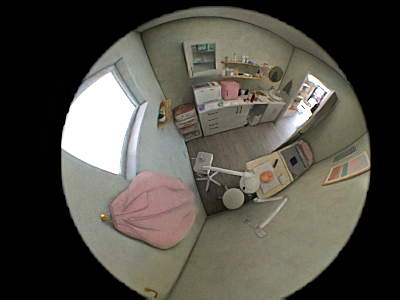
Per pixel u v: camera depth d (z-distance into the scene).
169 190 0.521
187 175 1.475
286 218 0.494
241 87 1.484
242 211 1.257
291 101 1.386
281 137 2.220
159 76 0.778
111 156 0.267
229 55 0.742
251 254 0.302
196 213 0.773
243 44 0.502
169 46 0.358
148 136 0.584
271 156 1.323
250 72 1.114
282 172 1.223
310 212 0.329
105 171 0.195
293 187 1.062
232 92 1.292
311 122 0.865
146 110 0.575
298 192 0.789
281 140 2.183
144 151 0.496
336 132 0.500
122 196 0.186
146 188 0.304
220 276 0.174
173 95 1.244
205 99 1.304
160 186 0.432
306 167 1.177
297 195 0.739
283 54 0.489
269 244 0.321
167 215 0.353
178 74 0.896
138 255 0.107
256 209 1.082
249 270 0.174
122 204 0.164
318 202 0.336
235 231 0.702
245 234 0.580
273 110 1.831
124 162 0.355
